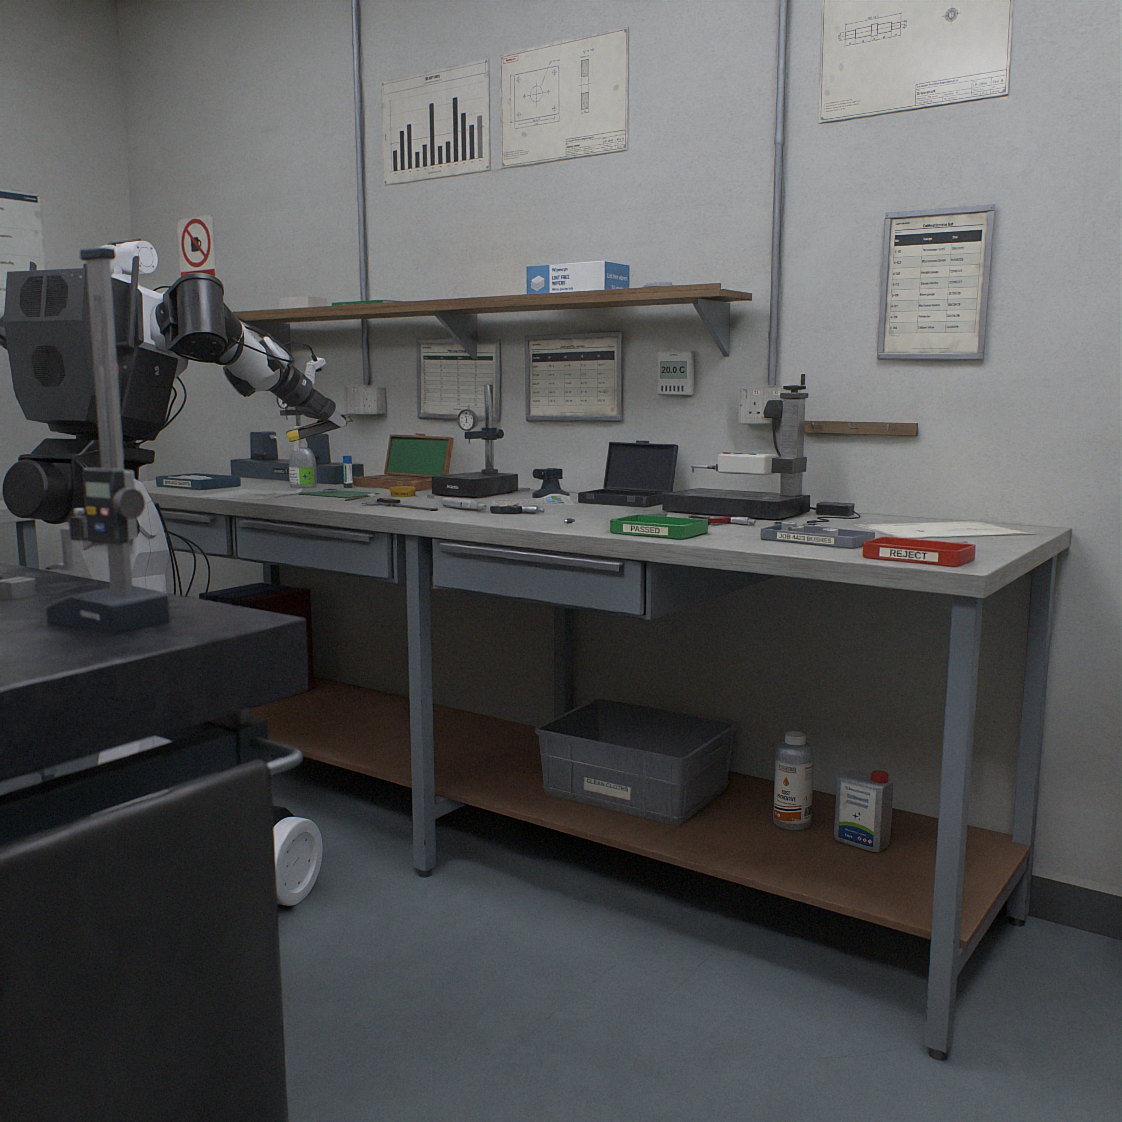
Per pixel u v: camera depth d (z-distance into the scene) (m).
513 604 3.231
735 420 2.725
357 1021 2.063
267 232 3.628
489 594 2.403
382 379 3.415
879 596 2.570
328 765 3.441
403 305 3.049
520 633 3.231
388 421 3.425
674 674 2.936
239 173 3.668
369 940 2.363
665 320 2.800
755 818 2.527
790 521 2.407
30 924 1.083
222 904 1.271
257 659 1.368
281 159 3.541
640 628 2.979
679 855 2.330
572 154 2.889
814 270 2.551
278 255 3.613
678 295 2.543
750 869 2.263
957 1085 1.873
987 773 2.480
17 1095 1.089
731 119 2.619
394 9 3.178
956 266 2.356
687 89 2.674
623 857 2.775
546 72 2.900
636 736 2.835
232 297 3.778
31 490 2.057
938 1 2.306
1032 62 2.221
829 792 2.717
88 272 1.310
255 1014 1.320
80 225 3.897
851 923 2.435
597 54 2.802
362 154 3.320
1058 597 2.338
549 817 2.534
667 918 2.459
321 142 3.425
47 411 2.132
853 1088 1.866
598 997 2.144
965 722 1.826
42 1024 1.104
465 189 3.118
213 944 1.265
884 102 2.401
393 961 2.277
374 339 3.411
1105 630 2.292
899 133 2.395
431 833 2.653
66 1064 1.131
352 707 3.390
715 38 2.613
